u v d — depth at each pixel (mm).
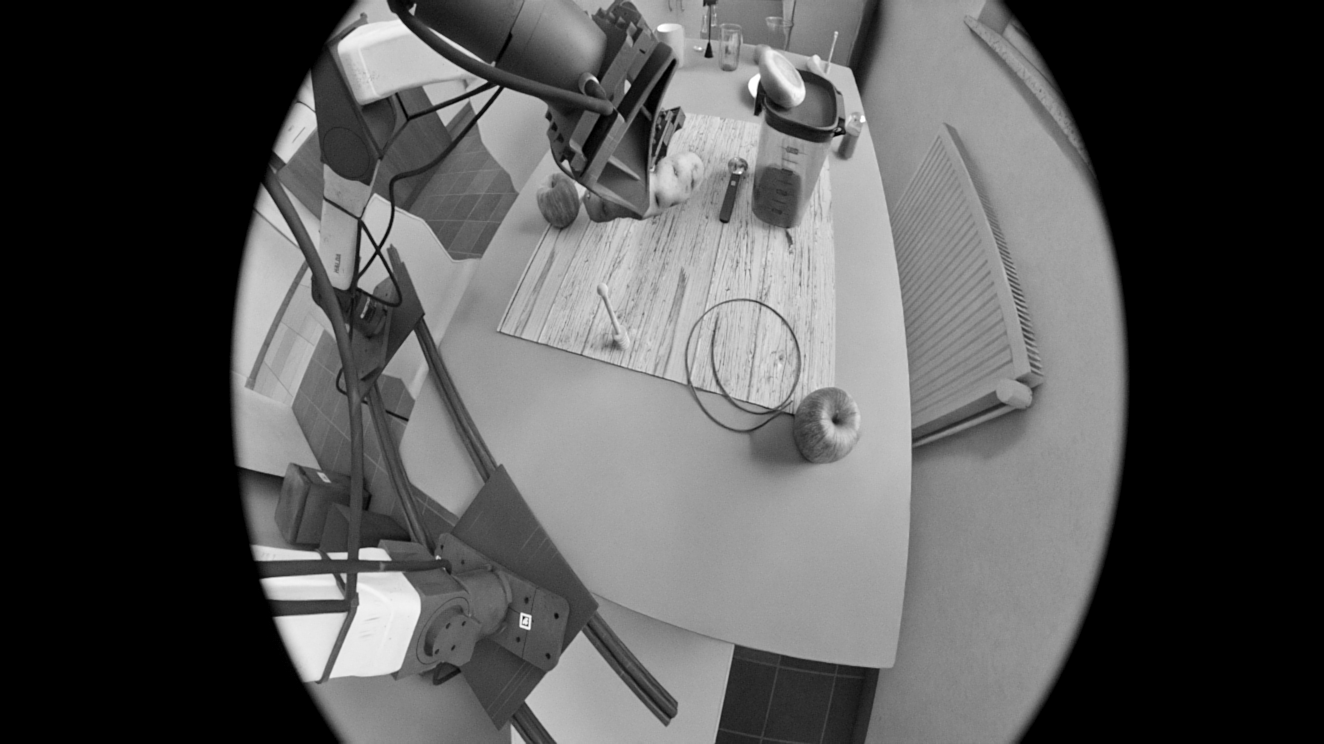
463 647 174
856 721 711
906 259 946
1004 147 508
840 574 283
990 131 555
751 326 385
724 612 280
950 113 741
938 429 760
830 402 279
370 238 258
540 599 257
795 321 385
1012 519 431
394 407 1186
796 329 381
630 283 417
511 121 860
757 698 781
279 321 1556
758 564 294
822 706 750
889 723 583
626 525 314
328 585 88
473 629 184
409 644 127
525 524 292
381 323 384
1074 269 329
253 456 667
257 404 909
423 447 351
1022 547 387
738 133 540
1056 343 377
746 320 388
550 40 113
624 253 437
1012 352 442
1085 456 284
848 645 257
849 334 379
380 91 163
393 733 409
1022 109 421
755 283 408
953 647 485
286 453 896
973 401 552
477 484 333
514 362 388
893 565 280
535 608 254
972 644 435
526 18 99
